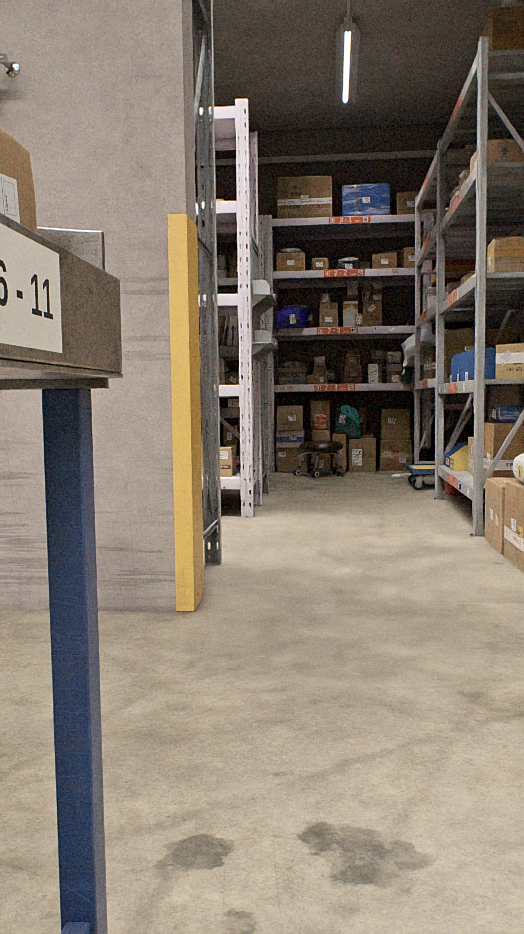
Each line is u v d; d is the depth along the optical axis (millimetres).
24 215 556
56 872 1017
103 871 647
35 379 637
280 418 6406
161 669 1780
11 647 1953
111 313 605
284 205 6347
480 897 956
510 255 3441
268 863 1031
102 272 581
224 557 3033
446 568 2788
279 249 6955
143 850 1065
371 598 2385
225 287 6942
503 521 3000
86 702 612
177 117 2140
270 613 2233
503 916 920
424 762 1311
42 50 2159
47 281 469
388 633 2029
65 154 2178
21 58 2167
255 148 4346
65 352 501
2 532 2291
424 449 6245
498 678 1696
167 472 2228
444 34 5090
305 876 1002
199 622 2152
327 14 4805
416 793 1208
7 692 1651
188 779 1262
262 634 2035
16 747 1387
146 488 2238
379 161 6808
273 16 4821
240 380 3997
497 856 1040
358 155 6782
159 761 1326
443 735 1414
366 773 1275
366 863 1028
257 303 4287
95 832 626
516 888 972
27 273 438
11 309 416
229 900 956
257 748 1371
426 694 1610
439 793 1207
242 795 1209
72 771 619
